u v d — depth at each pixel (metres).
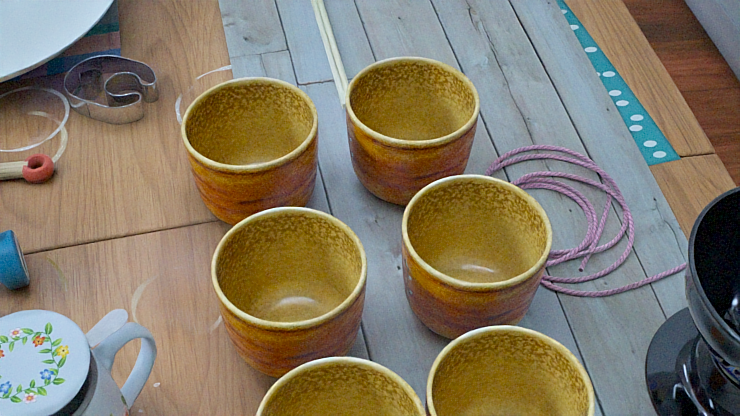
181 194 0.767
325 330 0.608
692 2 2.351
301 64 0.849
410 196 0.730
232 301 0.667
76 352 0.549
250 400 0.667
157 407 0.663
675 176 0.787
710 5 2.268
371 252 0.733
